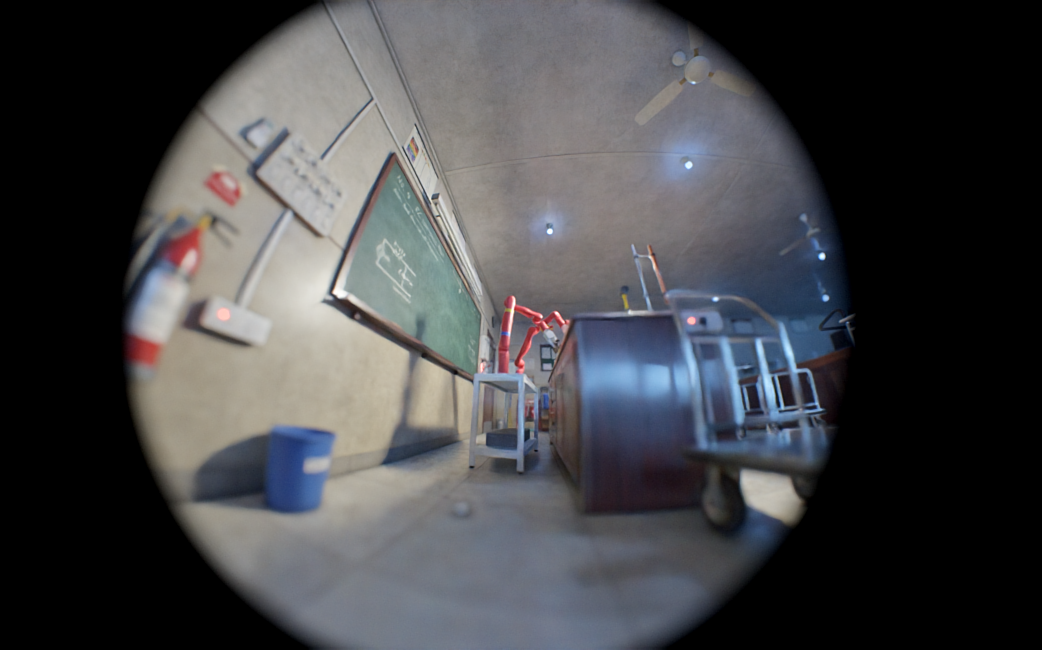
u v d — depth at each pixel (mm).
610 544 547
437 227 2409
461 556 508
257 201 667
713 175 2017
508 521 738
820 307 4125
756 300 4353
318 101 841
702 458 537
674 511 698
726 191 2150
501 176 2492
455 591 371
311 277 949
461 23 1152
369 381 1335
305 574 327
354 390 1205
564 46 1259
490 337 5268
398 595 337
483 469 1513
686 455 611
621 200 2621
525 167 2362
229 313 569
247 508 491
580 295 4997
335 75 895
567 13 1037
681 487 736
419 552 506
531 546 569
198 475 436
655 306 5197
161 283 345
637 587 348
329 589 307
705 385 837
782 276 3358
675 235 3017
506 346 1899
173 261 369
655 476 780
